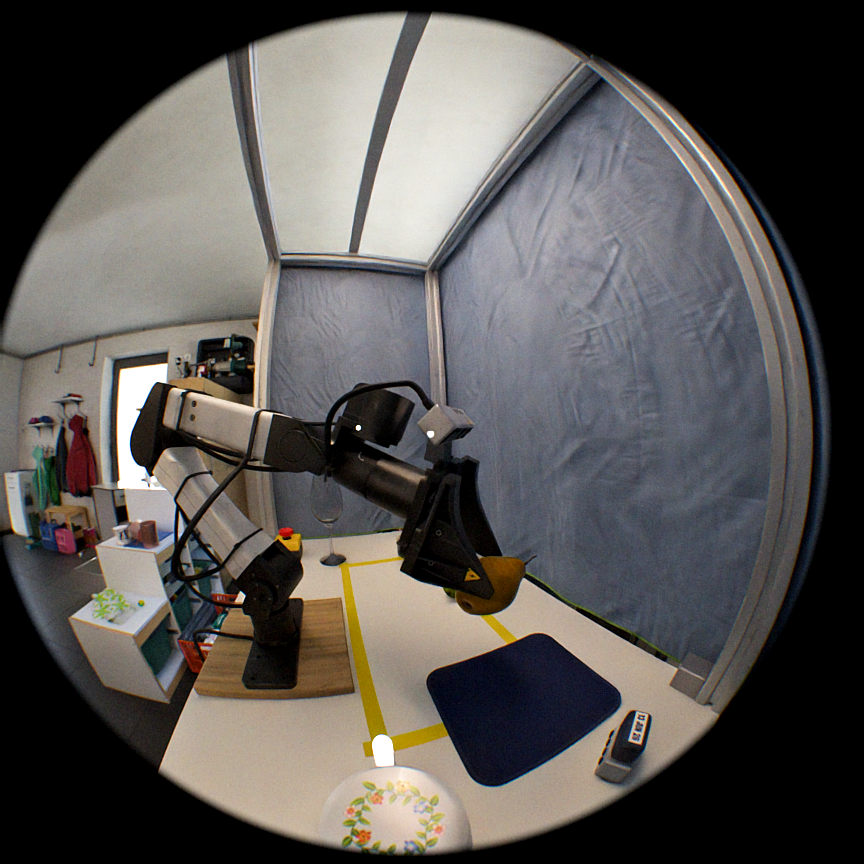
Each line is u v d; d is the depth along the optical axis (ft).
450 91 1.569
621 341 0.934
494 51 0.891
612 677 0.583
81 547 4.509
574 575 1.173
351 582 1.638
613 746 0.256
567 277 1.158
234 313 7.334
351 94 1.571
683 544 0.639
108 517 3.731
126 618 1.807
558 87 0.531
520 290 1.561
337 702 0.660
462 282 2.310
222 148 1.876
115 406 6.416
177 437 0.952
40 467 4.143
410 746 0.478
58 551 3.586
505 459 1.821
